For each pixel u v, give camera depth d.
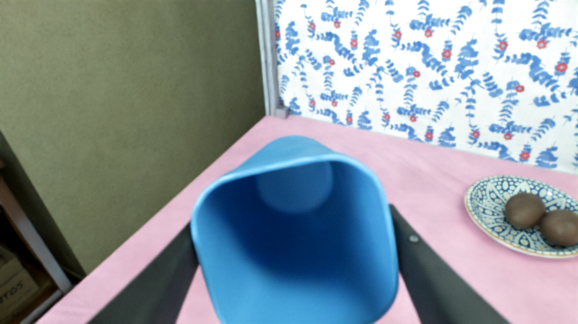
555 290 0.542
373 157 0.831
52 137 1.233
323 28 0.827
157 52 1.545
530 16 0.638
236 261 0.151
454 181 0.751
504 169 0.775
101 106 1.370
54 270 1.445
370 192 0.127
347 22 0.794
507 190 0.705
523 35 0.658
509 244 0.577
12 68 1.077
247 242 0.170
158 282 0.097
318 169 0.213
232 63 2.036
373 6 0.751
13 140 1.127
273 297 0.149
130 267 0.613
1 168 1.273
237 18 1.977
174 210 0.721
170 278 0.100
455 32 0.706
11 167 1.221
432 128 0.836
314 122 0.970
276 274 0.163
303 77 0.923
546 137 0.733
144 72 1.509
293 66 0.919
